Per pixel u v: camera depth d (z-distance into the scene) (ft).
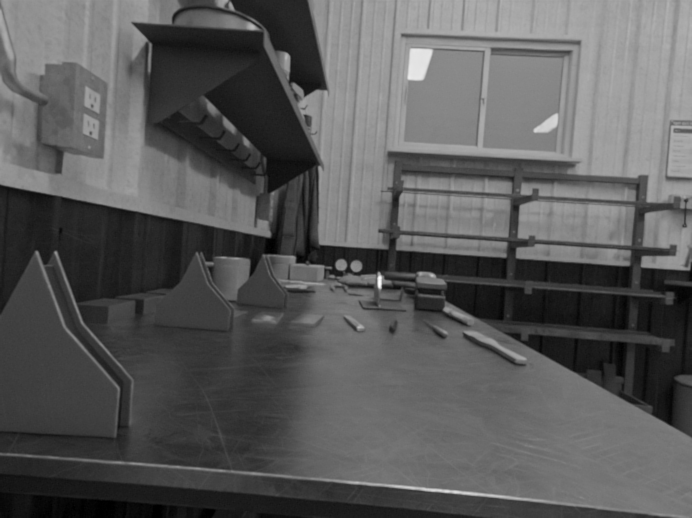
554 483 0.832
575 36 9.719
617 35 9.752
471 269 9.919
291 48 5.294
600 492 0.813
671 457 0.998
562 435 1.073
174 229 3.614
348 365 1.588
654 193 9.747
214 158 4.367
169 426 0.960
